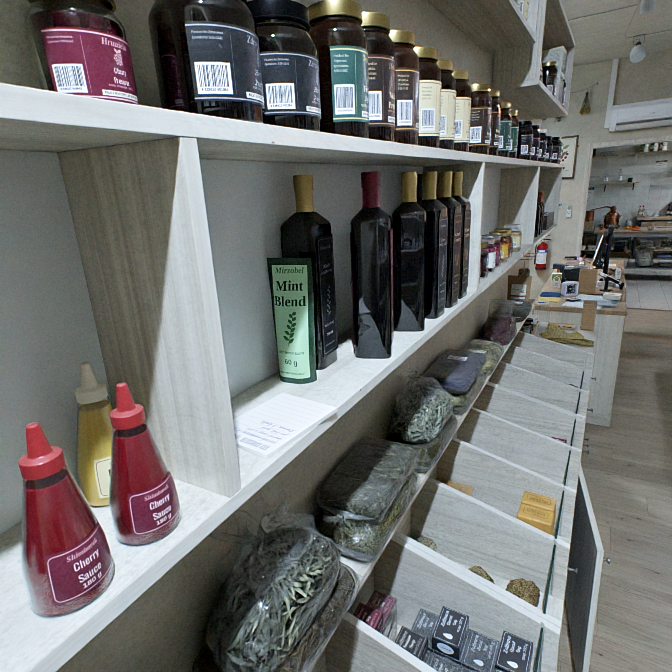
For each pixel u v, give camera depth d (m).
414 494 1.100
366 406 1.152
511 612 1.074
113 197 0.427
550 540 1.279
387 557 1.213
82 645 0.345
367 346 0.824
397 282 0.945
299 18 0.515
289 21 0.511
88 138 0.359
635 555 2.439
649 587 2.253
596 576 1.539
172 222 0.400
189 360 0.441
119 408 0.396
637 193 10.730
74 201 0.456
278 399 0.674
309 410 0.635
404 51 0.771
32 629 0.342
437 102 0.891
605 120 6.232
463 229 1.168
